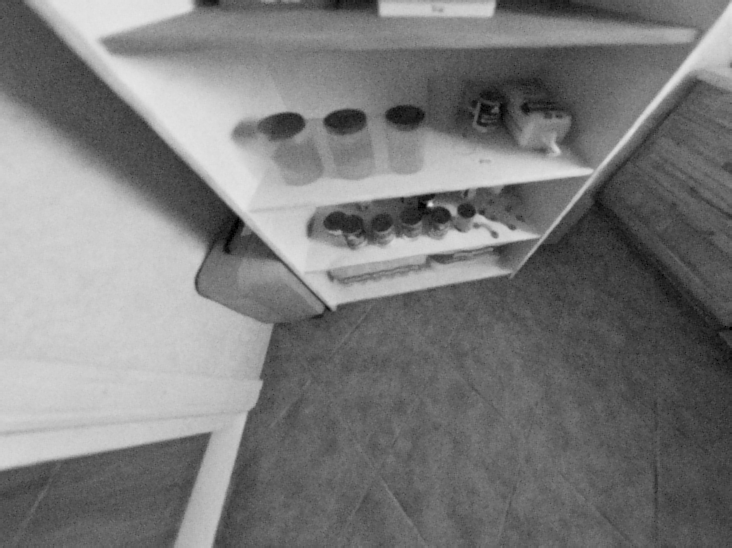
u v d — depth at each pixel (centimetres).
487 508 66.1
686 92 98.8
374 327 97.9
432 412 79.9
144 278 50.6
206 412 62.3
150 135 54.9
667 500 67.8
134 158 51.0
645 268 120.1
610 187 135.7
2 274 32.6
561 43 34.2
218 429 69.9
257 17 35.3
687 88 97.2
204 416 65.7
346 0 52.0
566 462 72.5
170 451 72.2
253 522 63.5
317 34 28.4
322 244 78.5
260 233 53.1
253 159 51.8
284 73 64.1
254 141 52.9
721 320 93.7
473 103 77.4
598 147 57.7
